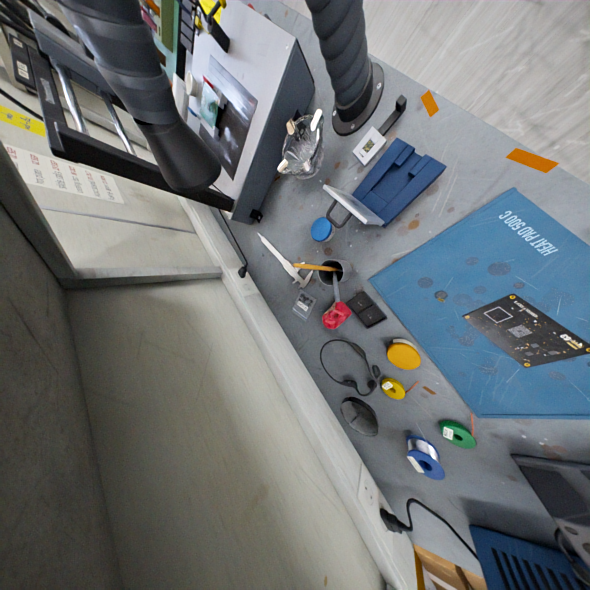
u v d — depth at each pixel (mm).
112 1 87
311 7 138
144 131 139
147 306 313
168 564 173
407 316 248
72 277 241
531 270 164
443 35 588
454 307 210
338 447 347
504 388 194
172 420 242
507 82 522
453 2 558
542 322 165
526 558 195
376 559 292
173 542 183
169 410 246
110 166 211
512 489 209
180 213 550
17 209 157
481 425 217
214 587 182
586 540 140
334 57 168
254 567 208
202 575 182
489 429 213
